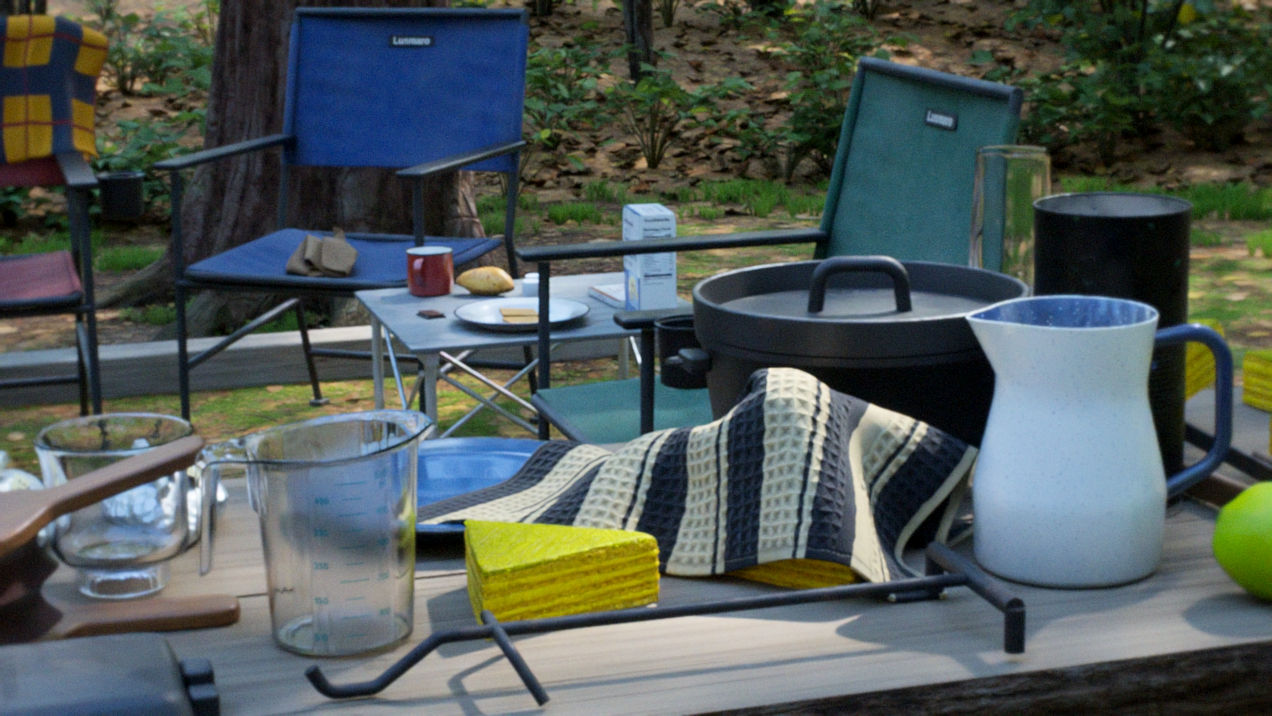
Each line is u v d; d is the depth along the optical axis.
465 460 1.633
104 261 7.073
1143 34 9.194
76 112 4.850
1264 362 1.775
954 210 3.297
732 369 1.524
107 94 10.591
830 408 1.390
